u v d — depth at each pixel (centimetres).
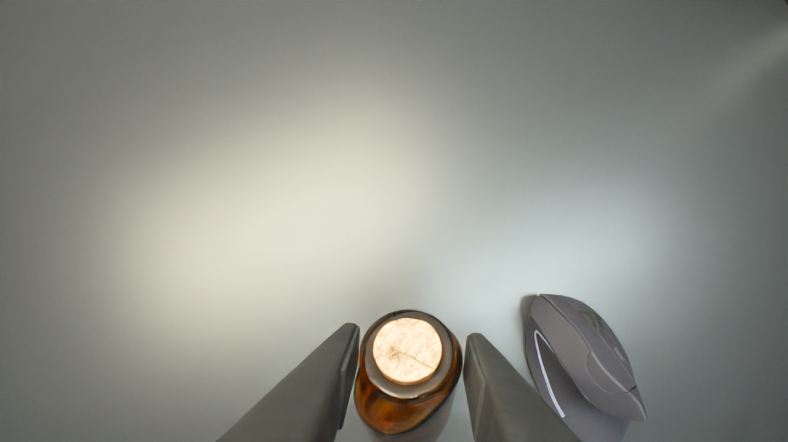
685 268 32.1
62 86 36.8
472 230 33.3
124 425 32.6
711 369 30.9
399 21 35.8
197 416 32.4
